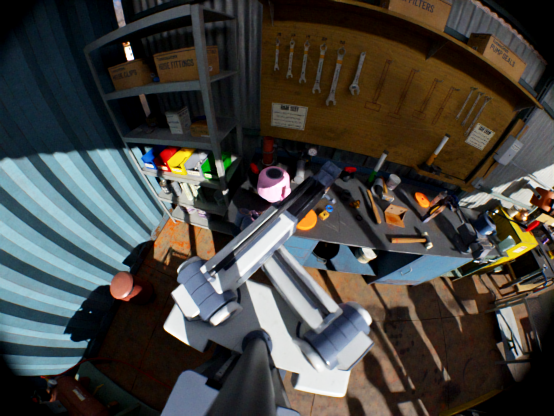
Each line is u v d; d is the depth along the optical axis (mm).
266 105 1012
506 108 474
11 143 303
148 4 603
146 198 1461
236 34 705
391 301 1289
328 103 877
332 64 742
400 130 895
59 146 582
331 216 936
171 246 1633
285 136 1157
